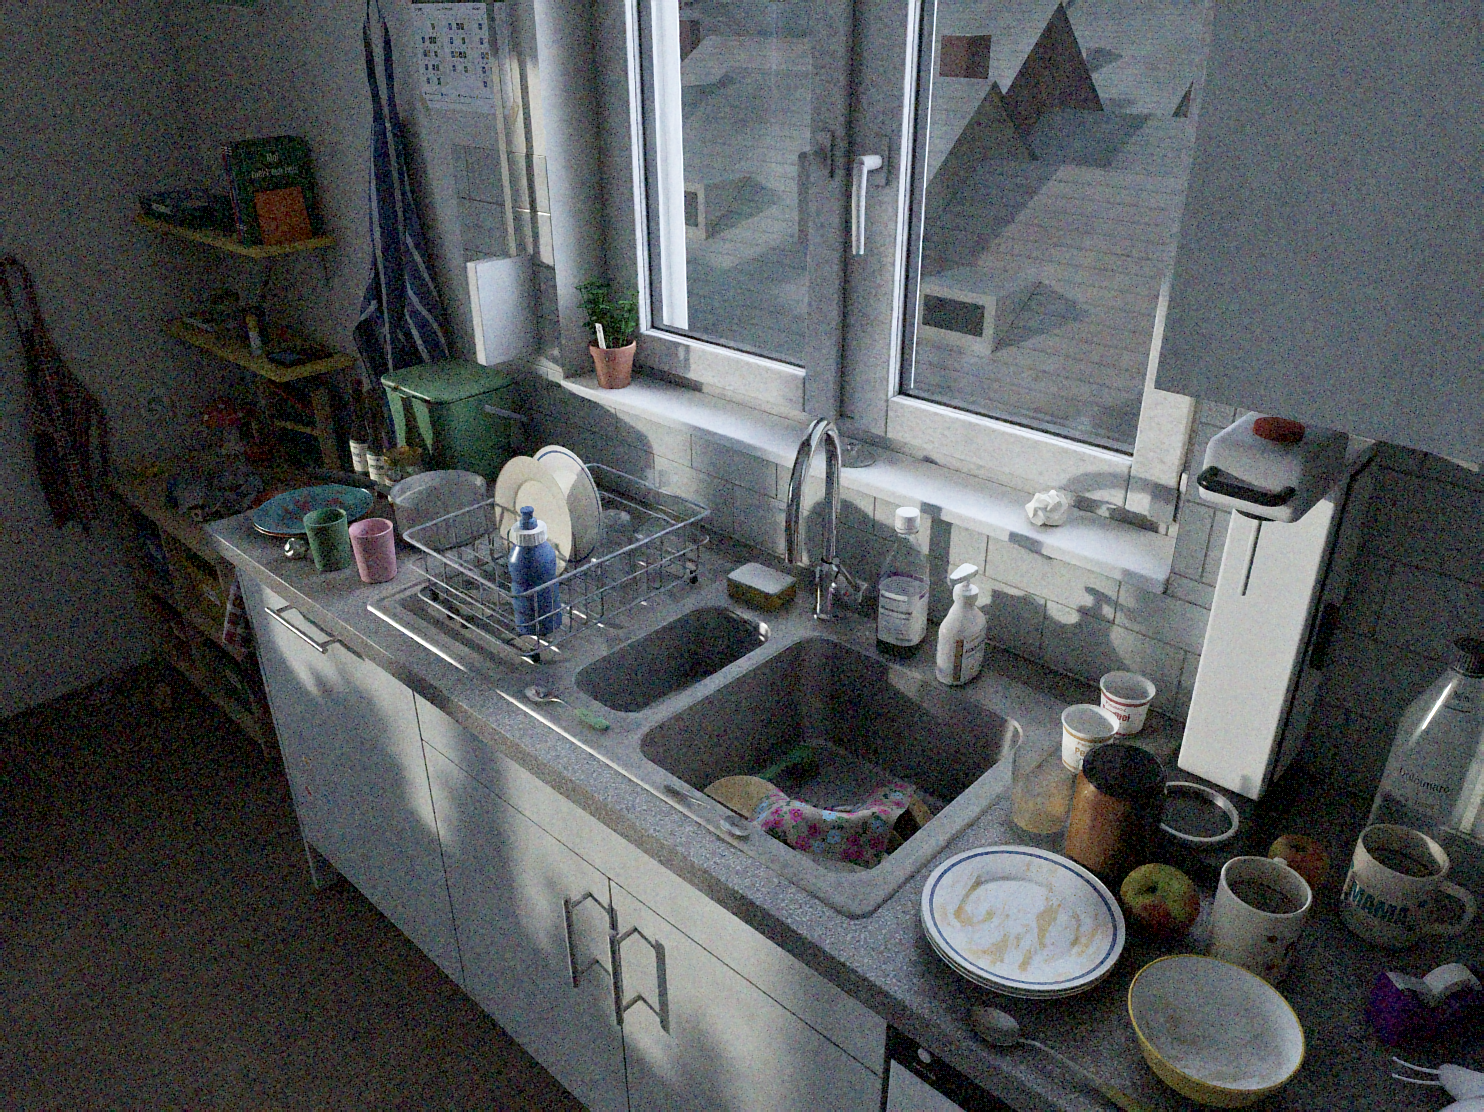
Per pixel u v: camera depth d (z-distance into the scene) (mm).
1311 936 1103
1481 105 732
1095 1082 947
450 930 1927
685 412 1942
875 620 1672
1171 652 1414
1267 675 1186
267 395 2920
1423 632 1189
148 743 2906
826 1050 1229
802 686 1655
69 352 2854
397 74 2161
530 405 2229
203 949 2271
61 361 2827
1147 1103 938
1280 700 1185
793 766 1612
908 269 1650
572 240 2034
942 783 1556
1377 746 1267
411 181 2255
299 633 1818
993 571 1567
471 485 1996
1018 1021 1017
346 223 2496
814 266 1733
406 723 1741
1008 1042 989
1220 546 1319
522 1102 1953
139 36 2744
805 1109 1305
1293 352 873
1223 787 1274
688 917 1339
